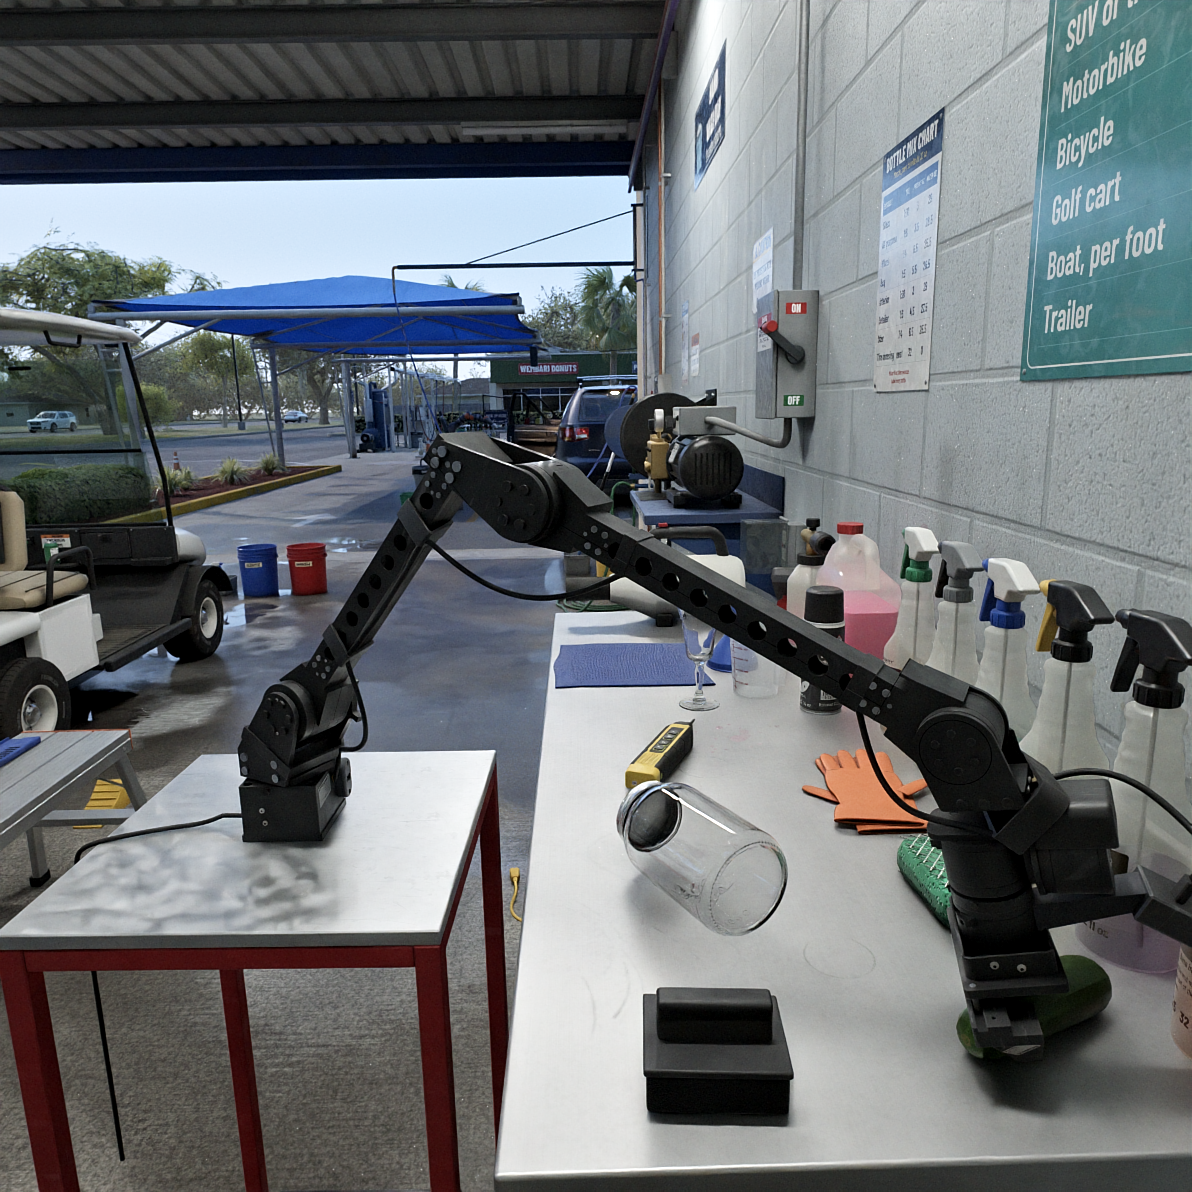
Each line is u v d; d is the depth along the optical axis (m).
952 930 0.704
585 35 4.904
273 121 6.340
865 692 0.662
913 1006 0.727
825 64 2.019
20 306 41.347
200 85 5.984
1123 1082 0.642
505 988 1.303
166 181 7.663
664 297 5.395
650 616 2.004
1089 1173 0.582
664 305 5.404
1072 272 1.032
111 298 43.977
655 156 6.198
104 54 5.440
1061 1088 0.638
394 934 0.815
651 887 0.913
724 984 0.759
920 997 0.738
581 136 7.277
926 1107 0.623
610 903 0.885
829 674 0.674
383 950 0.820
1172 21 0.852
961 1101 0.628
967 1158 0.581
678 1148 0.592
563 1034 0.702
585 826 1.049
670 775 1.188
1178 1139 0.592
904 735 0.656
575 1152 0.591
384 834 0.999
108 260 43.580
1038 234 1.106
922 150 1.466
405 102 6.332
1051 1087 0.639
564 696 1.520
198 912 0.850
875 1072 0.656
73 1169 0.895
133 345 49.497
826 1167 0.578
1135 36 0.908
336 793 1.046
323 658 0.931
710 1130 0.607
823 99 2.042
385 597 0.880
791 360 2.130
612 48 5.526
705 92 3.816
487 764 1.190
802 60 2.086
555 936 0.832
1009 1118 0.612
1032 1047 0.626
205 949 0.822
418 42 5.350
